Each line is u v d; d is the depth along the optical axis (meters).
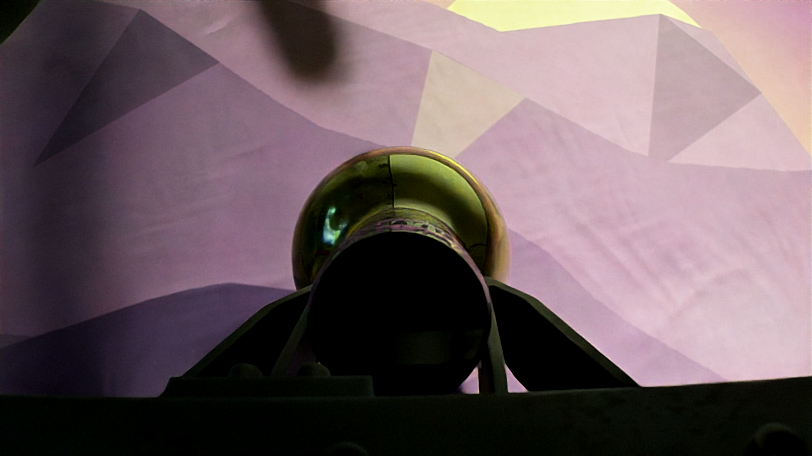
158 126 0.619
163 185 0.590
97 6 0.696
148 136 0.615
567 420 0.055
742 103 0.613
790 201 0.565
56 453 0.055
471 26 0.662
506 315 0.121
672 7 0.669
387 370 0.092
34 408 0.059
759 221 0.557
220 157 0.601
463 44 0.652
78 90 0.643
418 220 0.116
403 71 0.638
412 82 0.632
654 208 0.565
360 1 0.682
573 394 0.057
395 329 0.091
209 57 0.655
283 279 0.547
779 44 0.645
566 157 0.590
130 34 0.674
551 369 0.113
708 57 0.638
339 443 0.052
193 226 0.571
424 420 0.056
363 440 0.055
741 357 0.505
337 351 0.091
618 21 0.661
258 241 0.563
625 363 0.507
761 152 0.588
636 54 0.641
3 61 0.667
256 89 0.635
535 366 0.118
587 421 0.055
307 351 0.105
